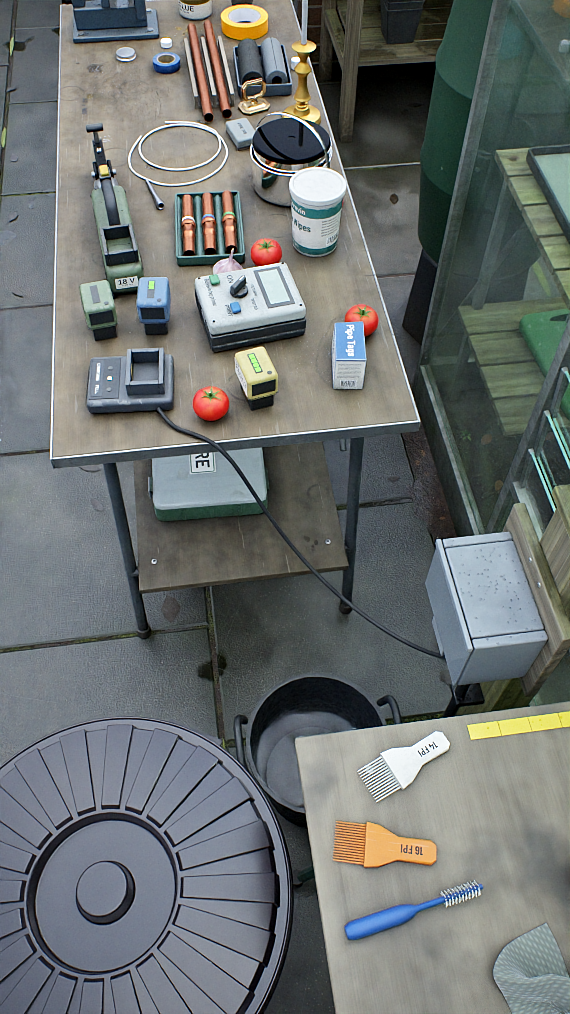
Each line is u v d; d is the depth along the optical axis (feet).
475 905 3.196
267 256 4.971
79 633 6.560
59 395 4.492
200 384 4.550
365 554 7.008
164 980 3.490
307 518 6.025
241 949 3.585
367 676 6.382
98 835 3.900
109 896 3.654
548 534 3.697
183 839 3.805
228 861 3.794
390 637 6.572
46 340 8.414
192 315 4.860
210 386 4.368
